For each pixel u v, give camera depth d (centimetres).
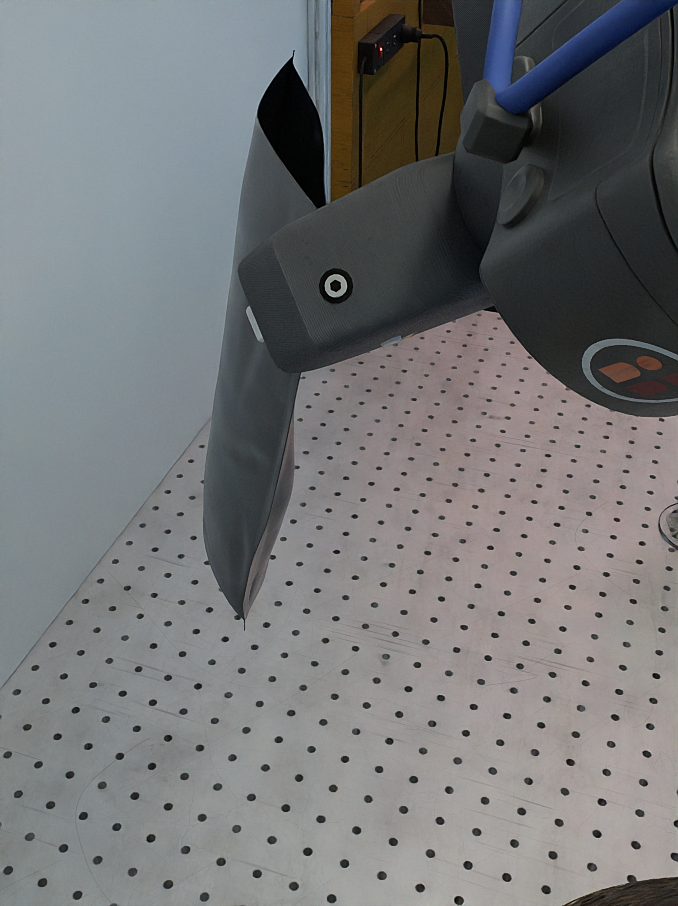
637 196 15.3
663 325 16.5
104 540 87.6
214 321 100.6
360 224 23.8
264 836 66.9
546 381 110.7
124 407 86.1
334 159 195.2
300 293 24.3
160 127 82.2
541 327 18.4
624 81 16.5
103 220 76.7
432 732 73.6
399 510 93.3
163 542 89.6
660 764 71.5
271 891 63.8
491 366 113.0
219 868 65.0
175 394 95.4
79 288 75.4
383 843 66.5
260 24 96.7
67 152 70.4
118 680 77.2
